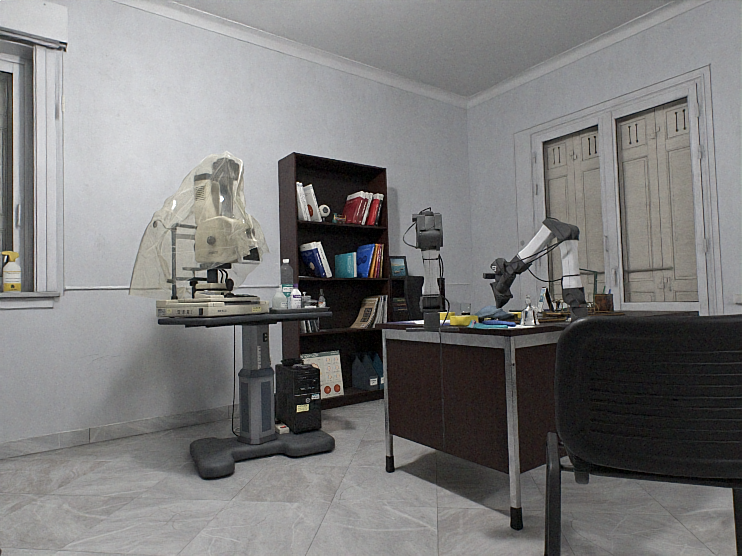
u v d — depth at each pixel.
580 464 1.146
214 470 2.350
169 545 1.733
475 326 1.894
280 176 3.865
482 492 2.115
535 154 4.590
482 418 1.907
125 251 3.223
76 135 3.085
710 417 1.015
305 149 4.086
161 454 2.775
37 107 2.943
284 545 1.709
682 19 3.591
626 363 1.055
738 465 1.011
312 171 4.079
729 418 1.006
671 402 1.031
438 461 2.524
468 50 4.209
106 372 3.123
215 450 2.582
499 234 4.971
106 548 1.724
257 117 3.837
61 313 2.991
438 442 2.109
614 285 3.978
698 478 1.094
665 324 1.008
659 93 3.712
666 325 1.007
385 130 4.622
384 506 2.002
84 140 3.111
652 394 1.044
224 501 2.099
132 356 3.218
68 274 3.023
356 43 4.039
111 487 2.297
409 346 2.265
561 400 1.143
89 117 3.134
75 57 3.102
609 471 1.158
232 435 3.124
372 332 4.360
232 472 2.450
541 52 4.281
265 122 3.877
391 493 2.132
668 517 1.835
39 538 1.813
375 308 4.093
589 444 1.122
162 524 1.898
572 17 3.747
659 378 1.032
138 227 3.278
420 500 2.051
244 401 2.722
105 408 3.109
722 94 3.387
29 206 3.043
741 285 3.300
